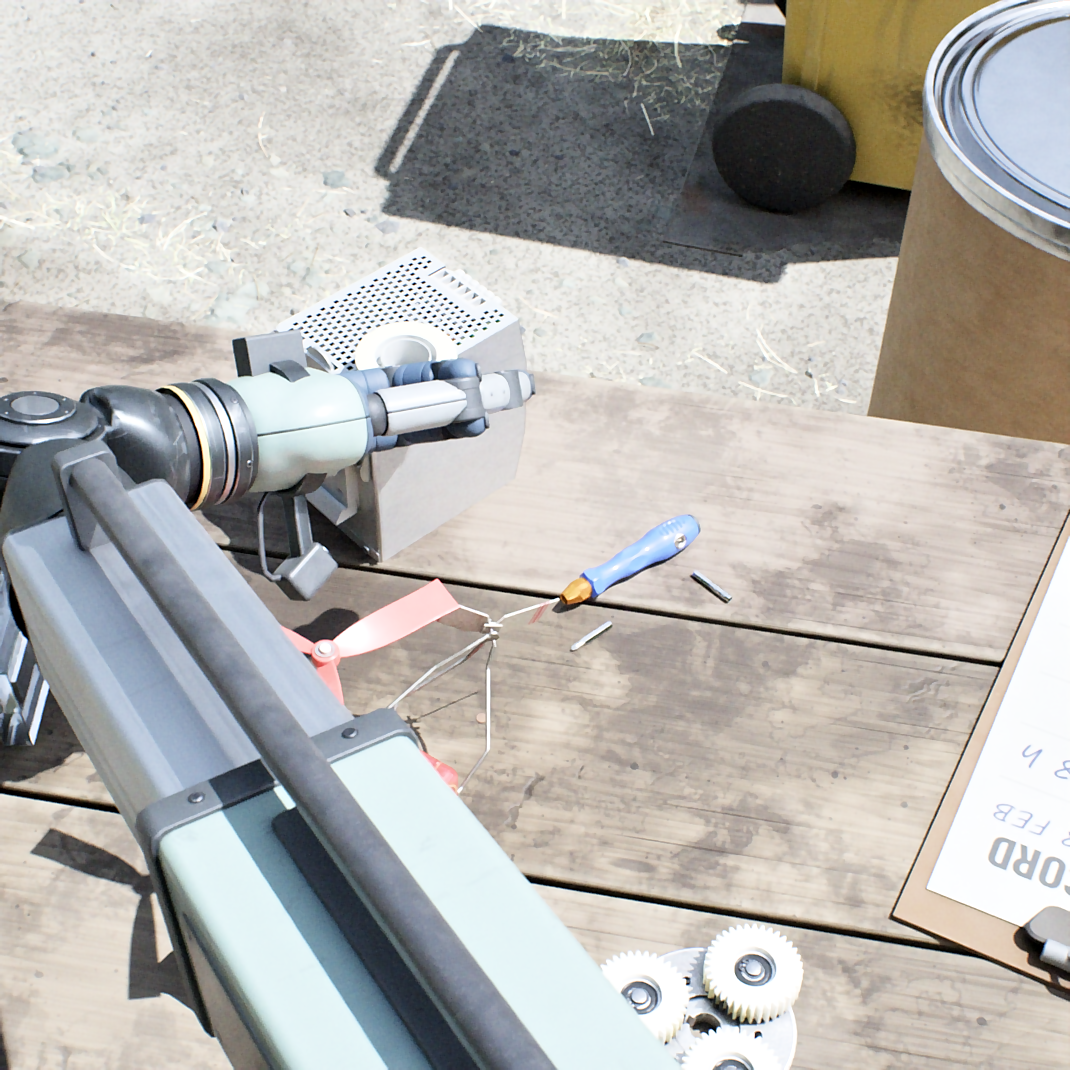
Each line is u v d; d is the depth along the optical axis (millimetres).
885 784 1052
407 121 2828
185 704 638
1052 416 1787
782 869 1014
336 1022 501
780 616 1131
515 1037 450
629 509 1187
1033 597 1140
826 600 1140
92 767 1050
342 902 534
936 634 1124
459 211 2687
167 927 602
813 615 1132
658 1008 928
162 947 976
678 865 1014
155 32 2976
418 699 1085
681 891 1004
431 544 1165
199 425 872
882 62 2509
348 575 1147
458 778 1049
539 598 1138
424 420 927
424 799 571
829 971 973
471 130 2816
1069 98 1768
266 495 924
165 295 2556
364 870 506
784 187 2645
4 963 968
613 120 2839
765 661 1108
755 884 1007
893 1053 943
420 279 1130
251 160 2759
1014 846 1020
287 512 935
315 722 621
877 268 2610
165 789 602
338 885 540
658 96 2882
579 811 1036
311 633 1116
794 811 1039
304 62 2927
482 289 1135
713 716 1081
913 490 1203
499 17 3020
